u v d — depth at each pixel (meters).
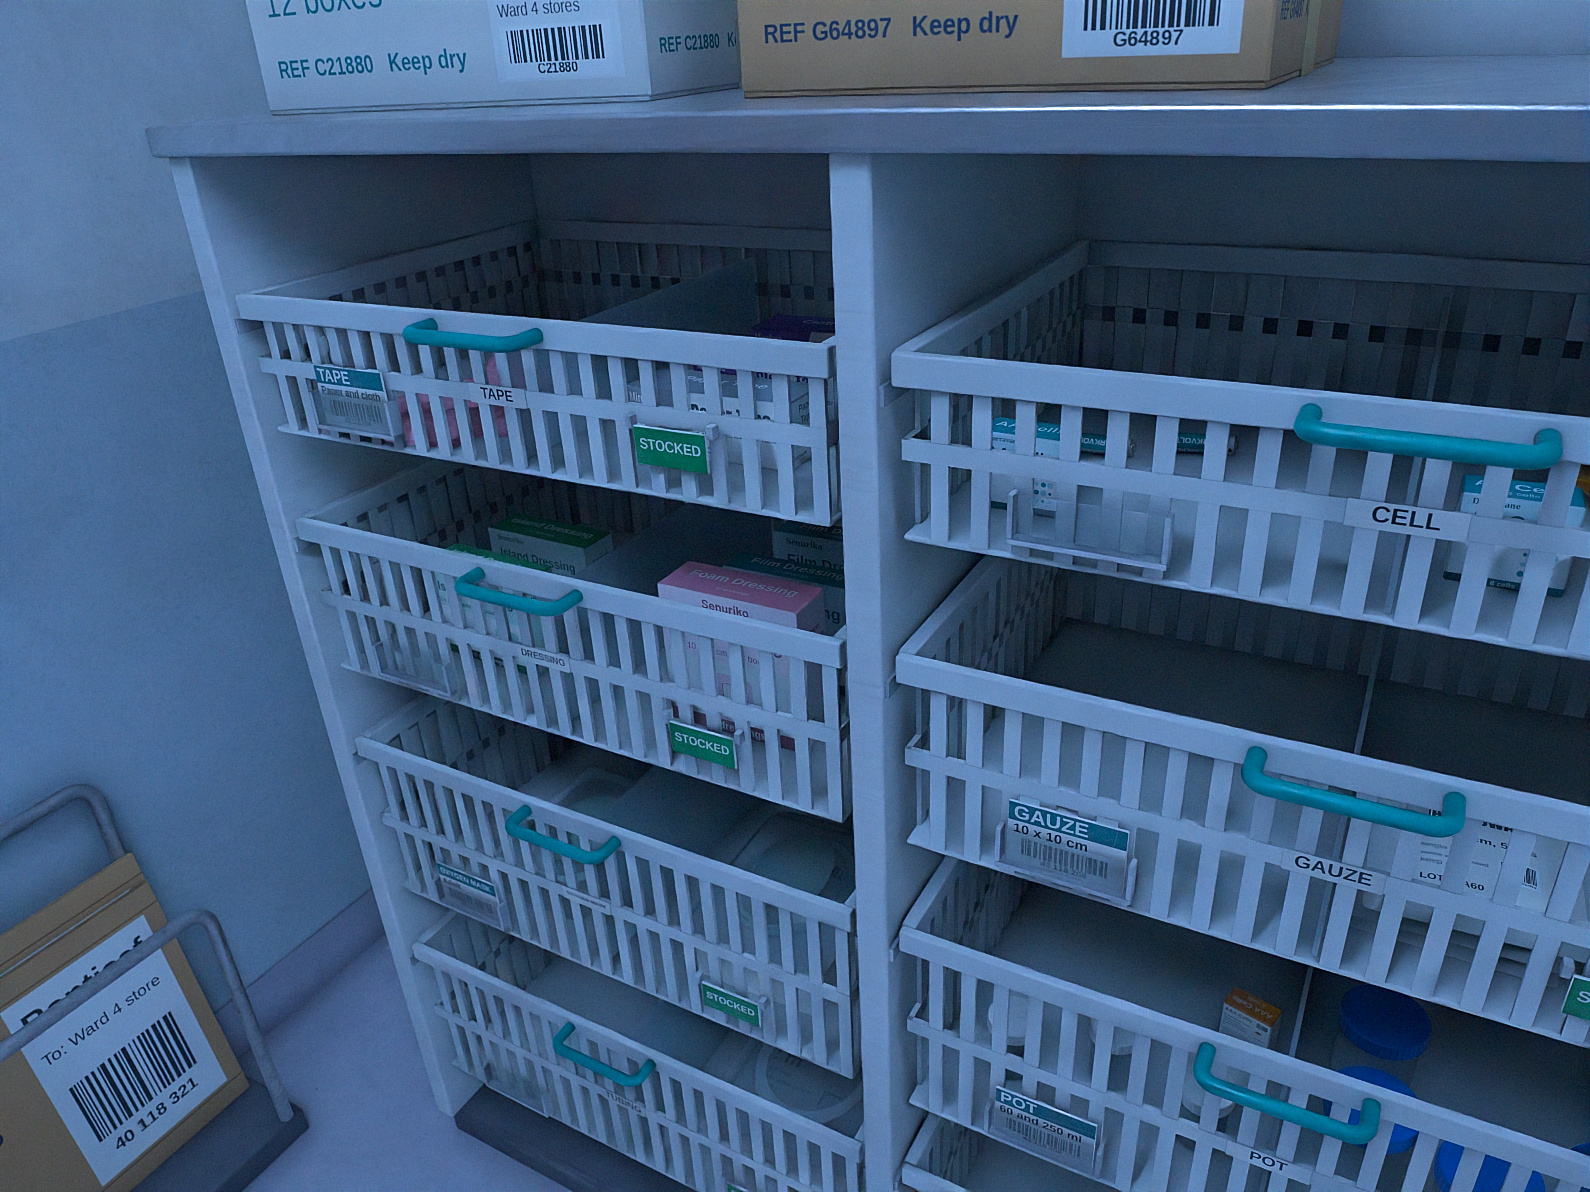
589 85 0.814
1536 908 0.729
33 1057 1.328
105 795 1.424
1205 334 0.992
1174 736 0.720
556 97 0.831
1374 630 1.048
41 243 1.241
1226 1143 0.847
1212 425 0.630
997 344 0.847
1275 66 0.615
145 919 1.441
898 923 0.944
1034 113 0.589
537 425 0.891
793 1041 1.062
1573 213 0.841
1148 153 0.571
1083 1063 1.038
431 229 1.199
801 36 0.728
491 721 1.424
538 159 1.298
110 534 1.371
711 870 1.009
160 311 1.375
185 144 0.931
